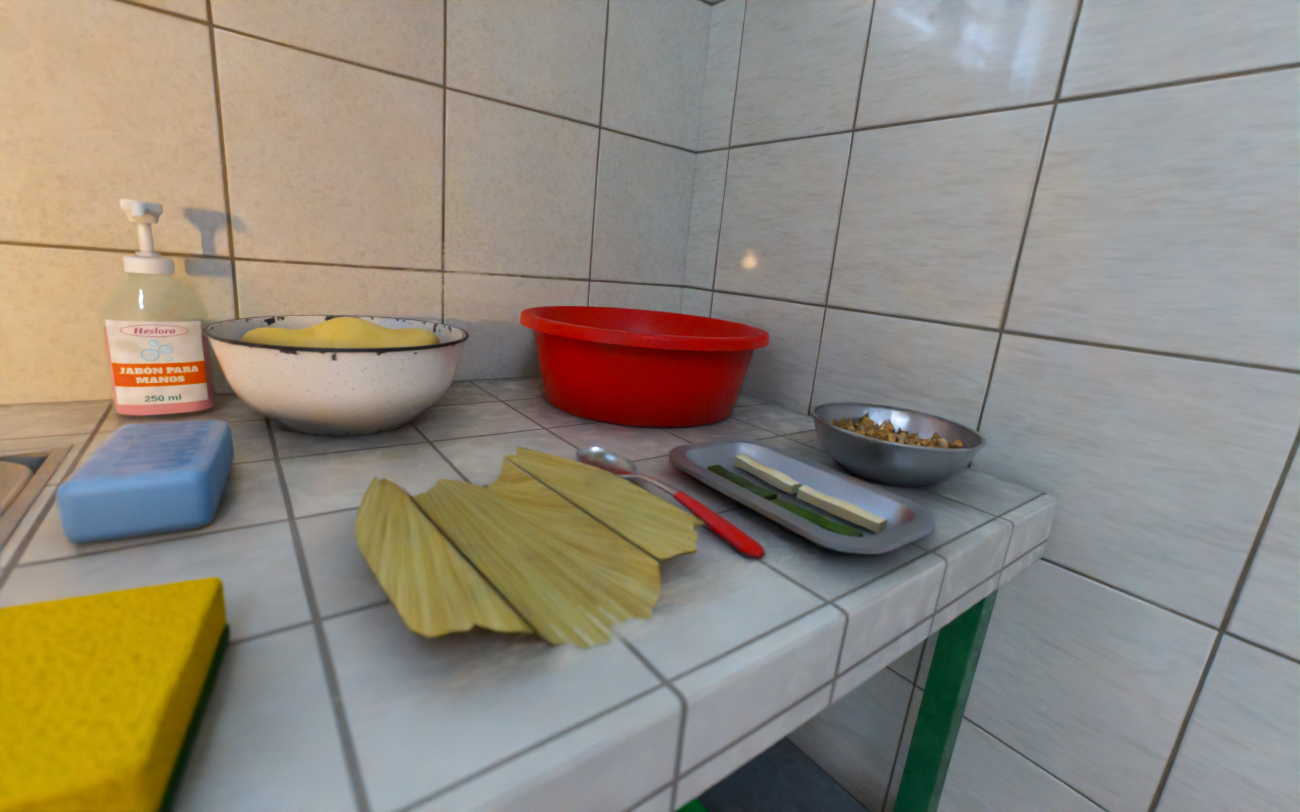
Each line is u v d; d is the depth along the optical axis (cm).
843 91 63.4
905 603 32.5
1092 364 47.0
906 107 57.8
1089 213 46.4
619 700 21.2
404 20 56.7
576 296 77.2
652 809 21.9
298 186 54.8
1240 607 41.1
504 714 20.0
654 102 77.0
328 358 40.4
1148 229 43.5
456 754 18.2
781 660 25.2
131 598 19.7
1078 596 49.1
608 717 20.3
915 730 57.1
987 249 52.8
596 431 54.5
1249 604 40.7
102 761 13.8
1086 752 49.5
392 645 22.9
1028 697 52.9
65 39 43.4
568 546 31.8
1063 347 48.6
